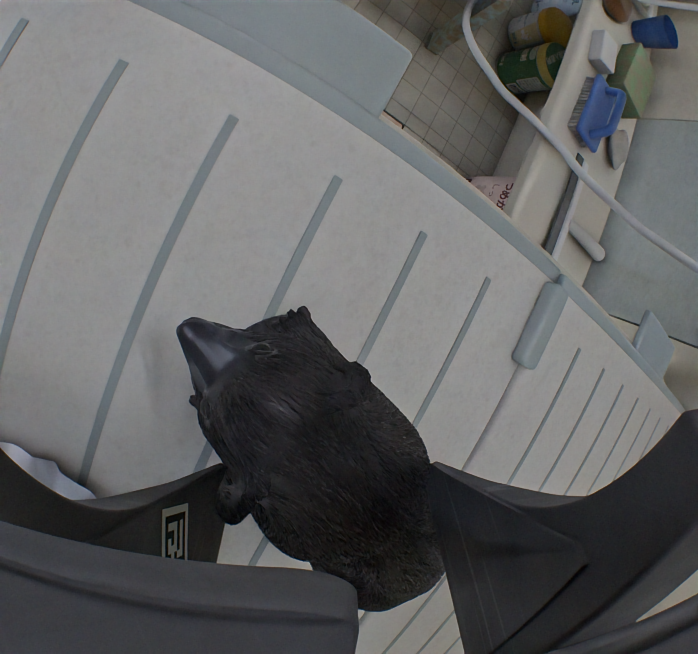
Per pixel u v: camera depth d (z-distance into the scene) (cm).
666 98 59.3
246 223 16.3
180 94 13.9
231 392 9.8
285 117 15.7
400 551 12.5
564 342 26.2
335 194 17.3
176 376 16.7
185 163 14.7
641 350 32.2
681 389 46.6
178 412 17.1
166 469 17.5
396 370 21.0
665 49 60.3
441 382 22.4
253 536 20.3
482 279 21.7
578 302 25.7
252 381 9.7
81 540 5.3
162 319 15.9
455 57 78.5
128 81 13.0
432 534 13.6
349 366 10.4
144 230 14.8
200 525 10.7
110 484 16.6
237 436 9.4
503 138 88.4
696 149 52.4
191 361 10.5
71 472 15.7
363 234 18.4
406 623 28.5
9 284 13.0
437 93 79.2
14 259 12.9
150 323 15.8
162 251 15.2
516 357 23.6
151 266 15.2
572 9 71.7
